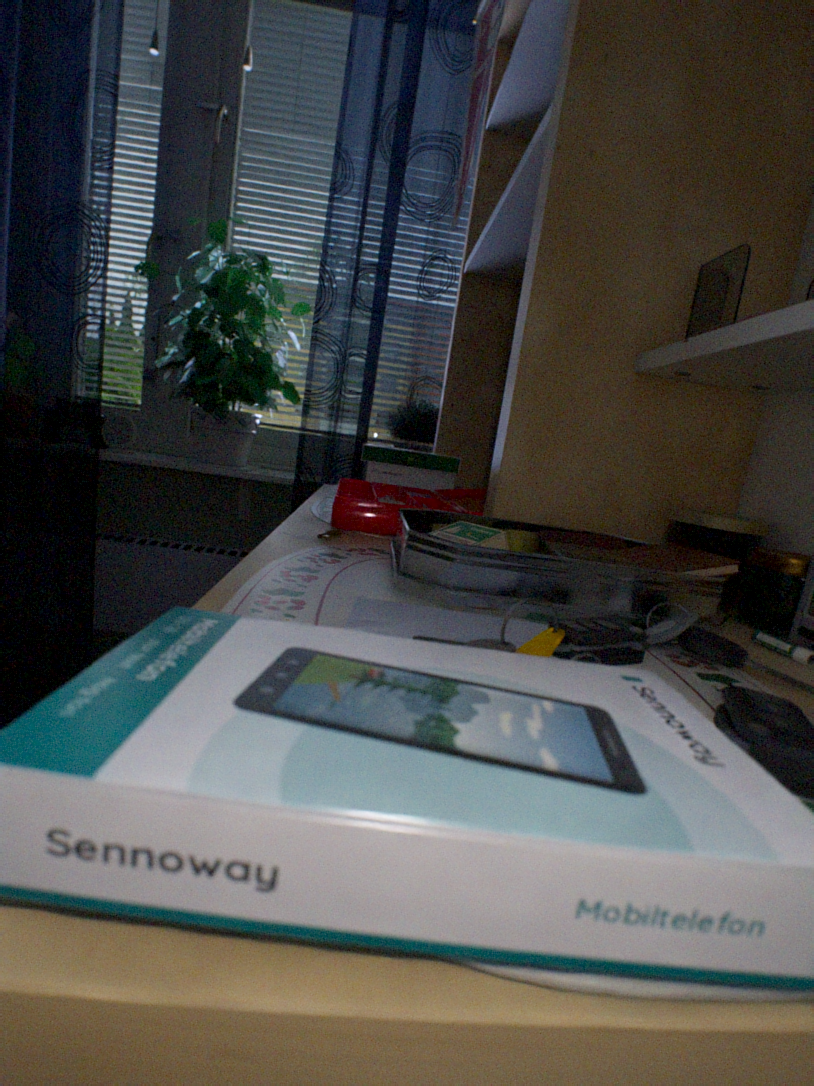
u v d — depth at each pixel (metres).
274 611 0.295
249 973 0.100
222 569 1.404
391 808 0.098
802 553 0.458
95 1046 0.095
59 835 0.096
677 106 0.472
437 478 0.940
